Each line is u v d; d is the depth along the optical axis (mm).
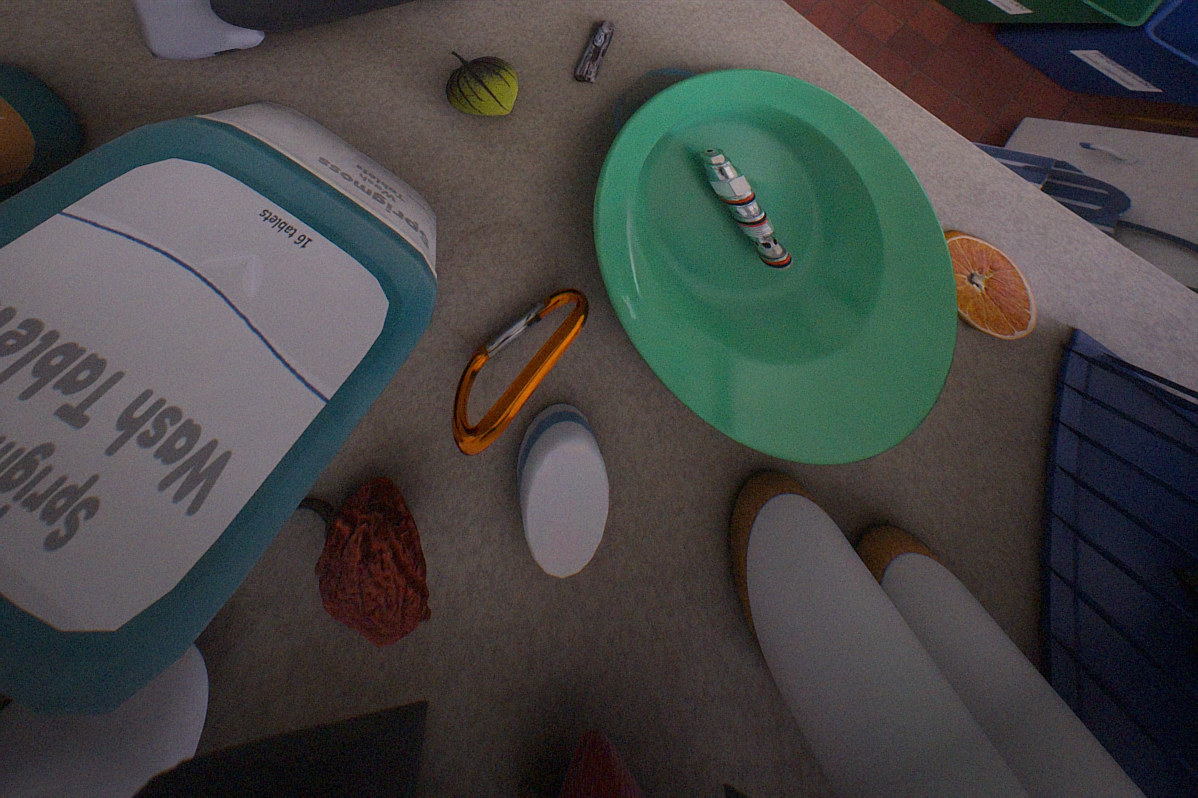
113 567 140
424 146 254
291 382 152
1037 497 288
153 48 207
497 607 222
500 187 258
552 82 283
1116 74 1481
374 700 211
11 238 147
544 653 224
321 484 215
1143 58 1405
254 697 204
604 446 242
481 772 215
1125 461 282
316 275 159
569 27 297
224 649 204
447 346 234
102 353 145
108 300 147
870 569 251
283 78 246
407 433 224
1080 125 1411
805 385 246
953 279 273
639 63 302
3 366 142
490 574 223
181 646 143
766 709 239
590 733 209
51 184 153
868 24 1526
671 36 314
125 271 149
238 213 158
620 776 203
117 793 175
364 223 168
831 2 1516
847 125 292
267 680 205
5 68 215
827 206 300
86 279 148
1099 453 299
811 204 302
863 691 204
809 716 213
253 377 150
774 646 224
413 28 271
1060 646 268
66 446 141
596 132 281
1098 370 313
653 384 253
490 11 286
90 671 138
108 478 142
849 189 294
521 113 272
